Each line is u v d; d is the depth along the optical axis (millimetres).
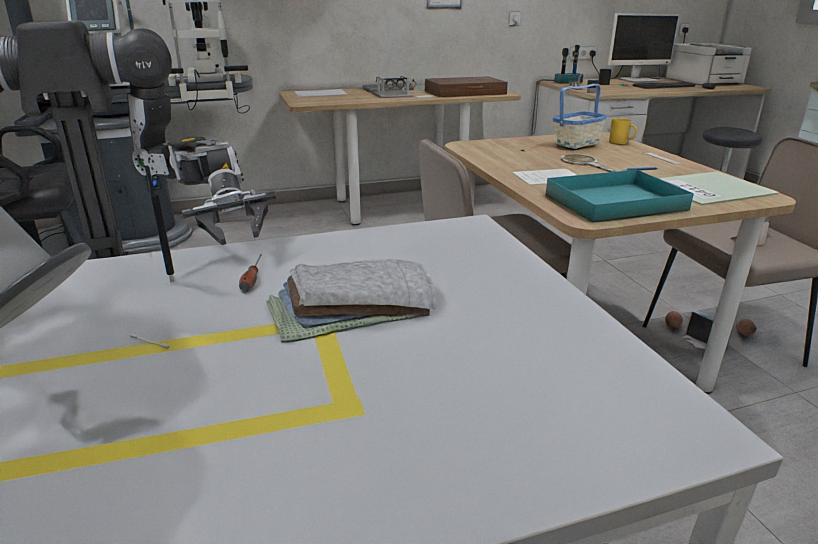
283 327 836
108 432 654
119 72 1075
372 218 3564
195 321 880
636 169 1925
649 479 593
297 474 599
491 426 668
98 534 527
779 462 620
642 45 3949
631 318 2469
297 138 3669
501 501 568
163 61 1089
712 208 1585
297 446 637
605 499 569
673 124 4476
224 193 1078
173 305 925
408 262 968
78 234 2503
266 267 1056
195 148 1097
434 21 3613
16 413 681
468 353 805
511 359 792
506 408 697
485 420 678
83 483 583
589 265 1563
